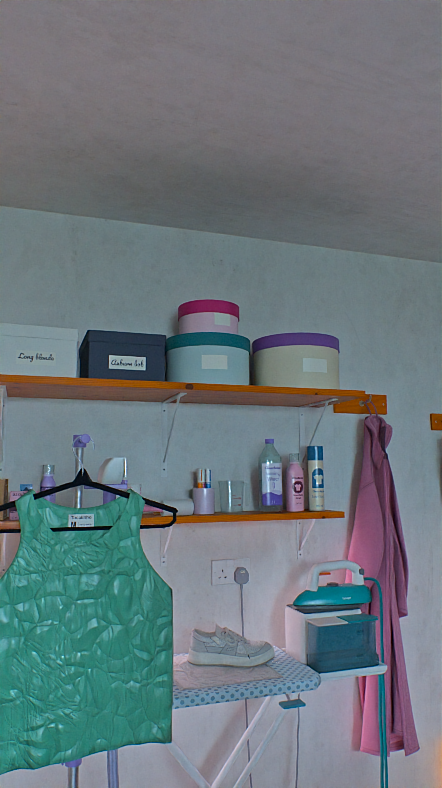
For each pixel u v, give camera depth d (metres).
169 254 2.190
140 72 1.349
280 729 2.091
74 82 1.381
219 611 2.076
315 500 2.109
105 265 2.106
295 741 2.102
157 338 1.813
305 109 1.493
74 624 1.278
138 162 1.744
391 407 2.414
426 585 2.359
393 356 2.450
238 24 1.205
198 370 1.860
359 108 1.489
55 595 1.274
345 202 2.011
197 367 1.862
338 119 1.536
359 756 2.173
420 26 1.210
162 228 2.195
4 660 1.227
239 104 1.471
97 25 1.204
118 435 2.043
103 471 1.392
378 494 2.197
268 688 1.636
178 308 2.008
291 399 2.052
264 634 2.117
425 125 1.562
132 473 2.041
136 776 1.915
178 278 2.189
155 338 1.811
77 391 1.823
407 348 2.478
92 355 1.746
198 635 1.822
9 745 1.213
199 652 1.813
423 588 2.353
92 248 2.099
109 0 1.139
